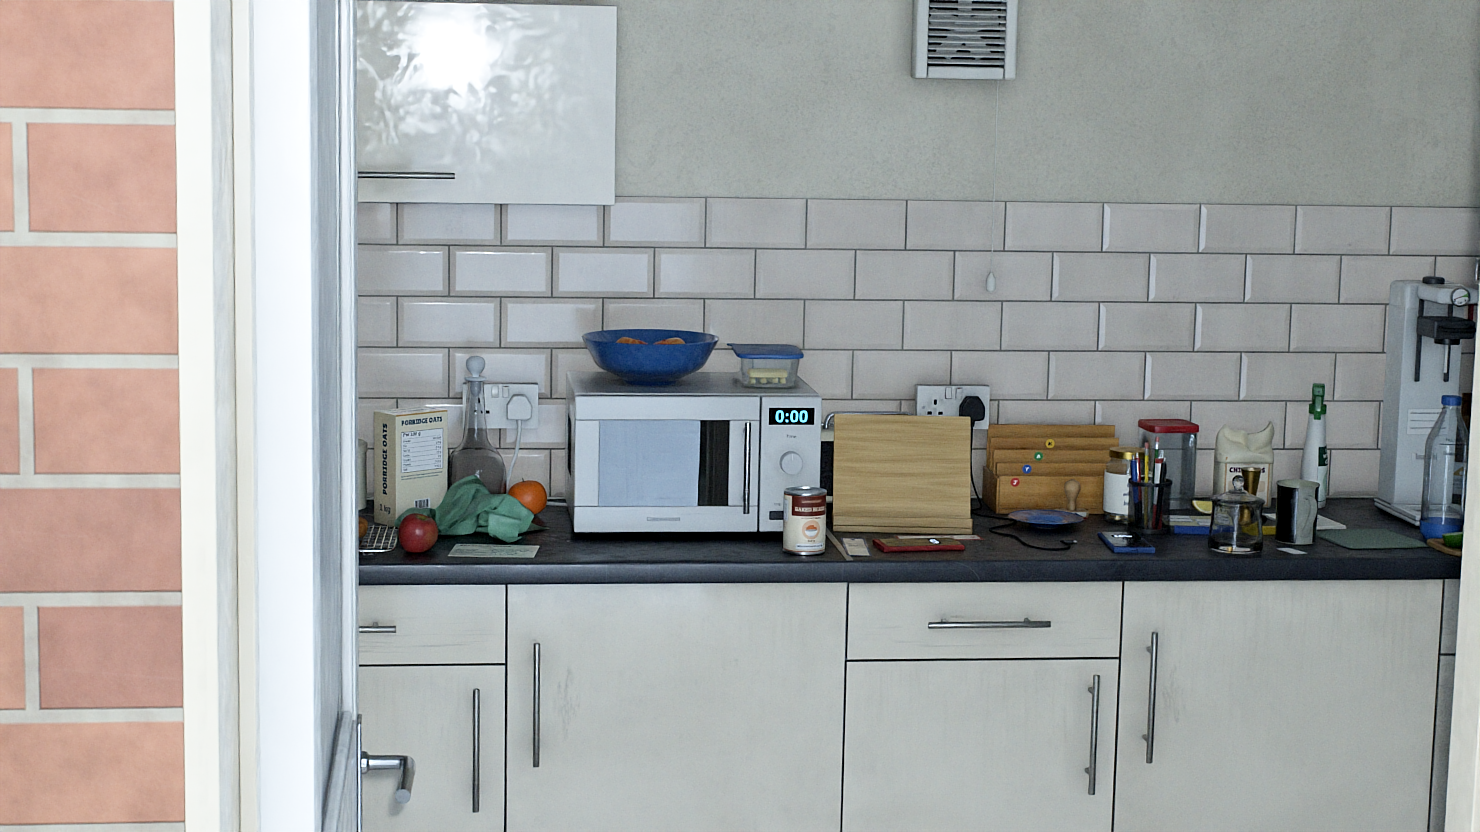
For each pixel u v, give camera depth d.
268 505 1.738
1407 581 4.376
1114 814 4.376
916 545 4.326
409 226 4.658
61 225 1.472
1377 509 4.837
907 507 4.543
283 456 1.734
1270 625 4.357
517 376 4.725
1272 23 4.809
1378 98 4.857
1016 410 4.854
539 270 4.699
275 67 1.694
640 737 4.248
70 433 1.491
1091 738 4.309
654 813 4.272
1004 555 4.301
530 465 4.753
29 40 1.454
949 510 4.540
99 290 1.480
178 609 1.515
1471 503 1.828
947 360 4.824
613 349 4.408
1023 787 4.346
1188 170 4.833
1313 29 4.821
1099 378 4.865
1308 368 4.914
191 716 1.525
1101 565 4.282
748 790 4.286
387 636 4.169
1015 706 4.322
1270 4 4.803
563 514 4.610
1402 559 4.349
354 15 2.514
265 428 1.730
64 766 1.520
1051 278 4.828
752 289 4.758
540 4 4.301
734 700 4.259
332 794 2.279
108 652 1.513
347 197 2.497
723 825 4.290
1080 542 4.435
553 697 4.219
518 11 4.297
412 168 4.315
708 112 4.702
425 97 4.299
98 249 1.477
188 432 1.499
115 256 1.479
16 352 1.480
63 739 1.518
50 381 1.485
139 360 1.489
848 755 4.299
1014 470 4.734
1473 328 4.591
